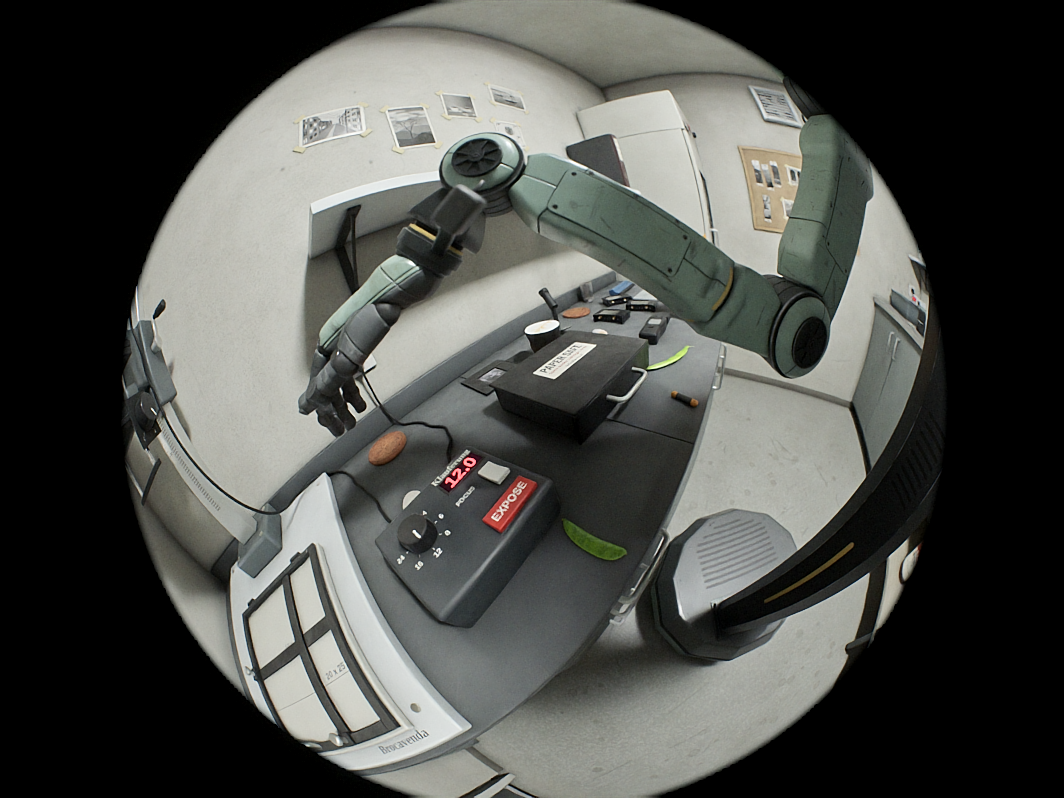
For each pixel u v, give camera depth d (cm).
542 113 58.4
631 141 68.7
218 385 22.5
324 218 21.2
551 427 40.2
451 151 12.7
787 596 18.2
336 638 12.8
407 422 55.5
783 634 31.2
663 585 59.8
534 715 40.3
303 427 40.5
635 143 68.6
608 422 39.3
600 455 34.4
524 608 20.0
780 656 23.7
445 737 6.3
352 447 49.2
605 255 17.9
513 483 25.2
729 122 48.2
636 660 52.7
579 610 18.7
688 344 52.5
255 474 31.1
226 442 24.9
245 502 28.3
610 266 20.4
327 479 41.7
